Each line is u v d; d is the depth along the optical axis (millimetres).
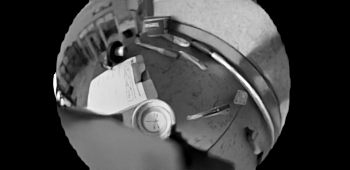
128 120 153
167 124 139
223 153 98
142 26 1170
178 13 372
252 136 81
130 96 187
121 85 207
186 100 190
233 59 269
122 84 209
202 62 257
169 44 353
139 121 146
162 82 220
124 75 230
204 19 273
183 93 201
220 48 305
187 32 430
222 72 251
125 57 301
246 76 235
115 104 170
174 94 199
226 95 195
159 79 226
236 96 154
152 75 234
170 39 362
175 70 247
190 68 254
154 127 138
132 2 883
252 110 153
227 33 225
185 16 352
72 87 1022
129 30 1354
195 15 295
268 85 123
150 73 239
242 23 126
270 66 92
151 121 147
